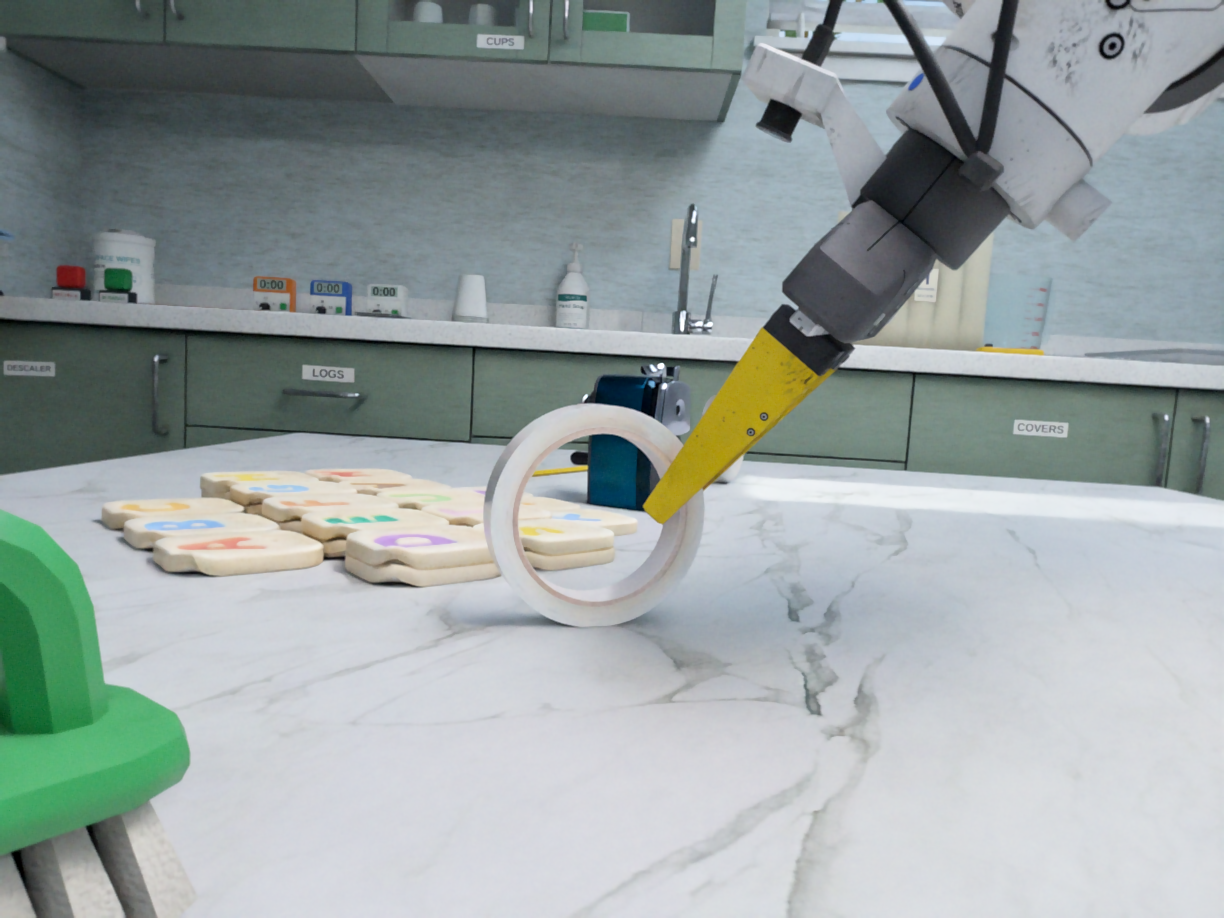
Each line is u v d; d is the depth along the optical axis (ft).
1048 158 1.019
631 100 6.168
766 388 1.176
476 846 0.681
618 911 0.608
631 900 0.622
